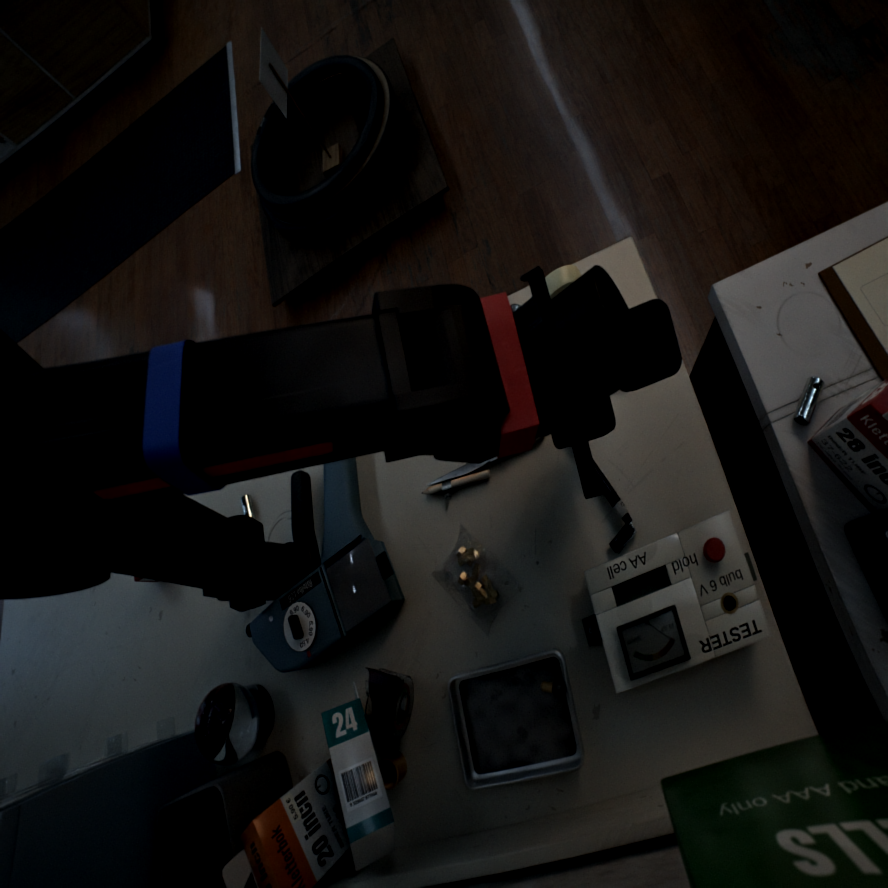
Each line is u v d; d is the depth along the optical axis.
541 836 0.410
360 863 0.421
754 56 1.446
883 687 0.383
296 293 1.812
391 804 0.502
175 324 2.112
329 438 0.230
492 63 1.797
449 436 0.243
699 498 0.462
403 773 0.495
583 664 0.468
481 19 1.867
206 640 0.626
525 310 0.273
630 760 0.436
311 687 0.561
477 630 0.510
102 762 0.478
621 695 0.450
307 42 2.221
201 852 0.497
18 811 0.390
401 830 0.492
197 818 0.508
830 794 0.180
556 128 1.638
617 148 1.544
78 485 0.191
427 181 1.651
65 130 2.875
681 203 1.434
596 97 1.611
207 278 2.096
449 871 0.414
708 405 0.646
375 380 0.231
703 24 1.529
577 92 1.640
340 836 0.463
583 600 0.481
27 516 0.197
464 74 1.832
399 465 0.579
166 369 0.205
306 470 0.623
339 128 1.862
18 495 0.183
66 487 0.189
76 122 2.855
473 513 0.538
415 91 1.899
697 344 1.338
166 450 0.195
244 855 0.434
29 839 0.392
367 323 0.240
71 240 2.604
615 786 0.435
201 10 2.636
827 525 0.418
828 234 0.466
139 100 2.667
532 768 0.458
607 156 1.551
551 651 0.459
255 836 0.422
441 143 1.793
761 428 0.477
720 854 0.168
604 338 0.249
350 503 0.552
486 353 0.249
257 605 0.524
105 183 2.600
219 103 2.362
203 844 0.502
